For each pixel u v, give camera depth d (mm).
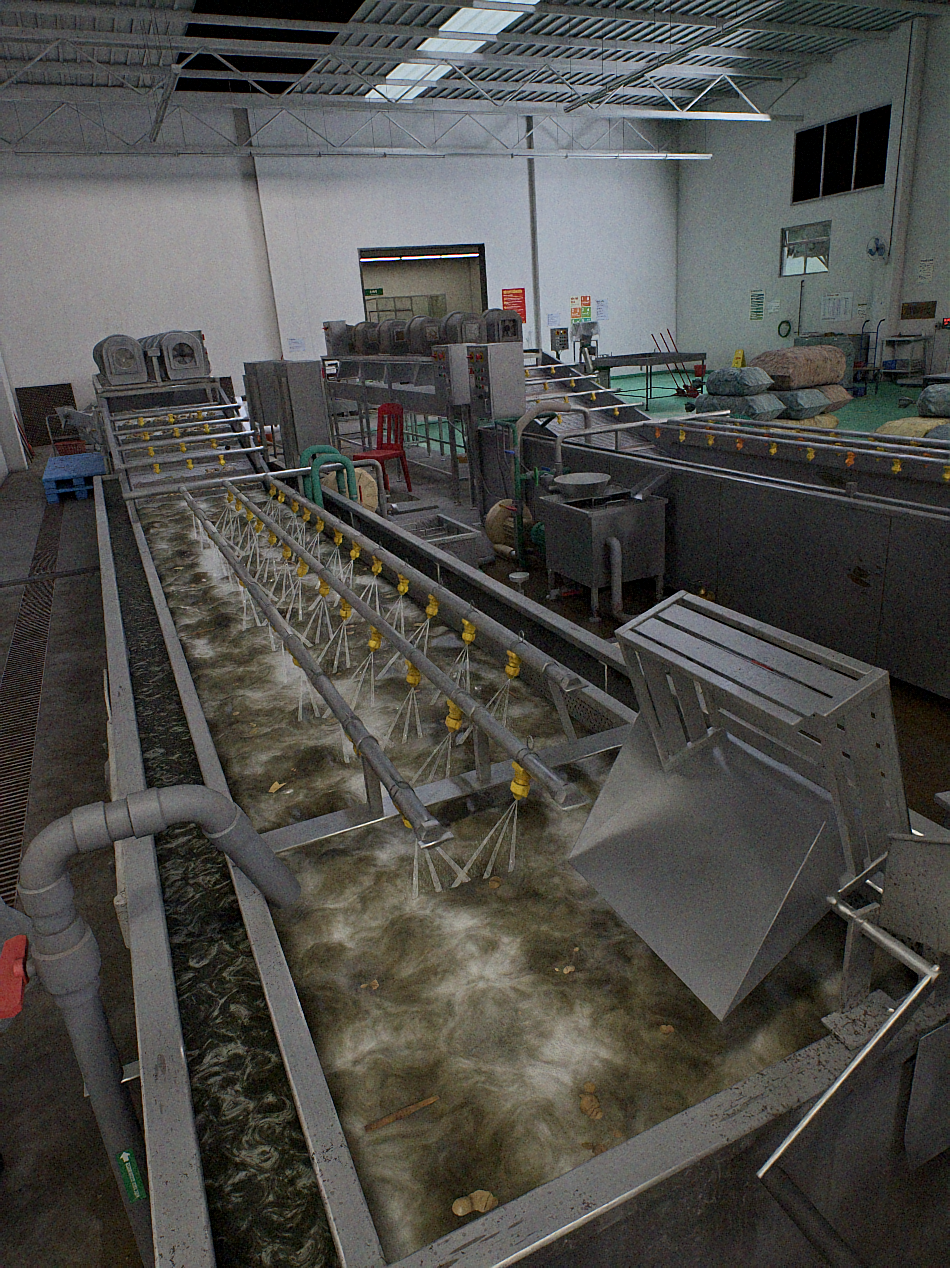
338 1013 1201
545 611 2473
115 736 1885
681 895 1109
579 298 20153
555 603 5017
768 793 1170
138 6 11086
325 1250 944
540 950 1303
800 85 16569
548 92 16893
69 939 1116
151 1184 871
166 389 6589
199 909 1528
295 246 16995
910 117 14434
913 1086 990
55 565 6844
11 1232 1648
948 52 13809
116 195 15567
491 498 6880
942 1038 984
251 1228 973
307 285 17455
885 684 901
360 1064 1123
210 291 16715
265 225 16646
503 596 2656
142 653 2827
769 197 17867
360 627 2792
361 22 12339
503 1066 1106
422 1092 1078
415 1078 1097
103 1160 1780
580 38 13709
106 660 4653
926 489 4332
